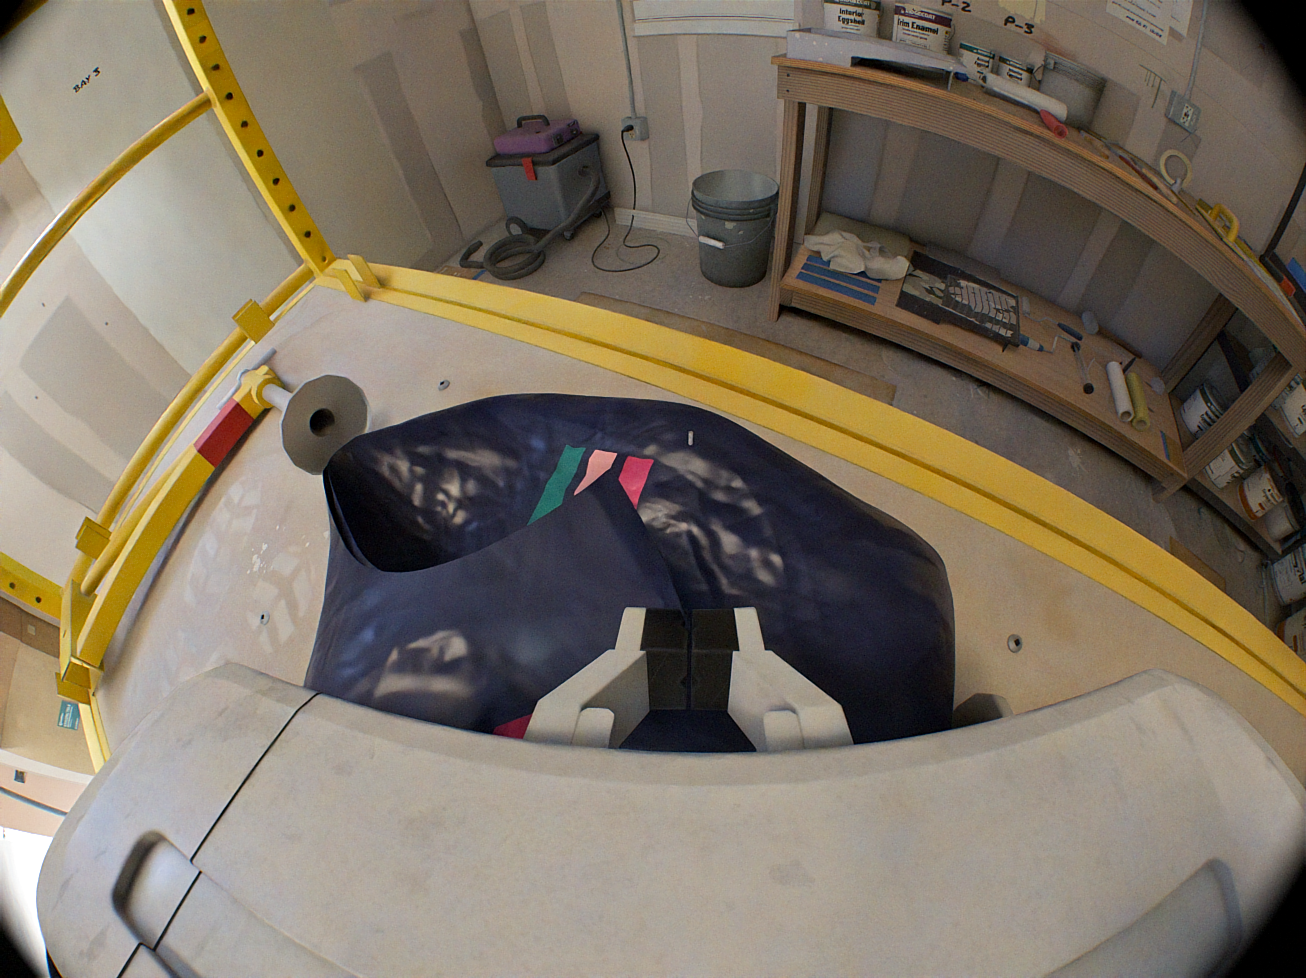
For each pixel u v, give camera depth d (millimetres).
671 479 212
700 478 209
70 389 644
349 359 392
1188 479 695
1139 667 151
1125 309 898
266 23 626
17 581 189
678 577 194
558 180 1559
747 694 77
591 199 1607
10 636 391
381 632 144
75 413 684
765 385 298
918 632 157
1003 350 998
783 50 995
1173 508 815
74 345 616
